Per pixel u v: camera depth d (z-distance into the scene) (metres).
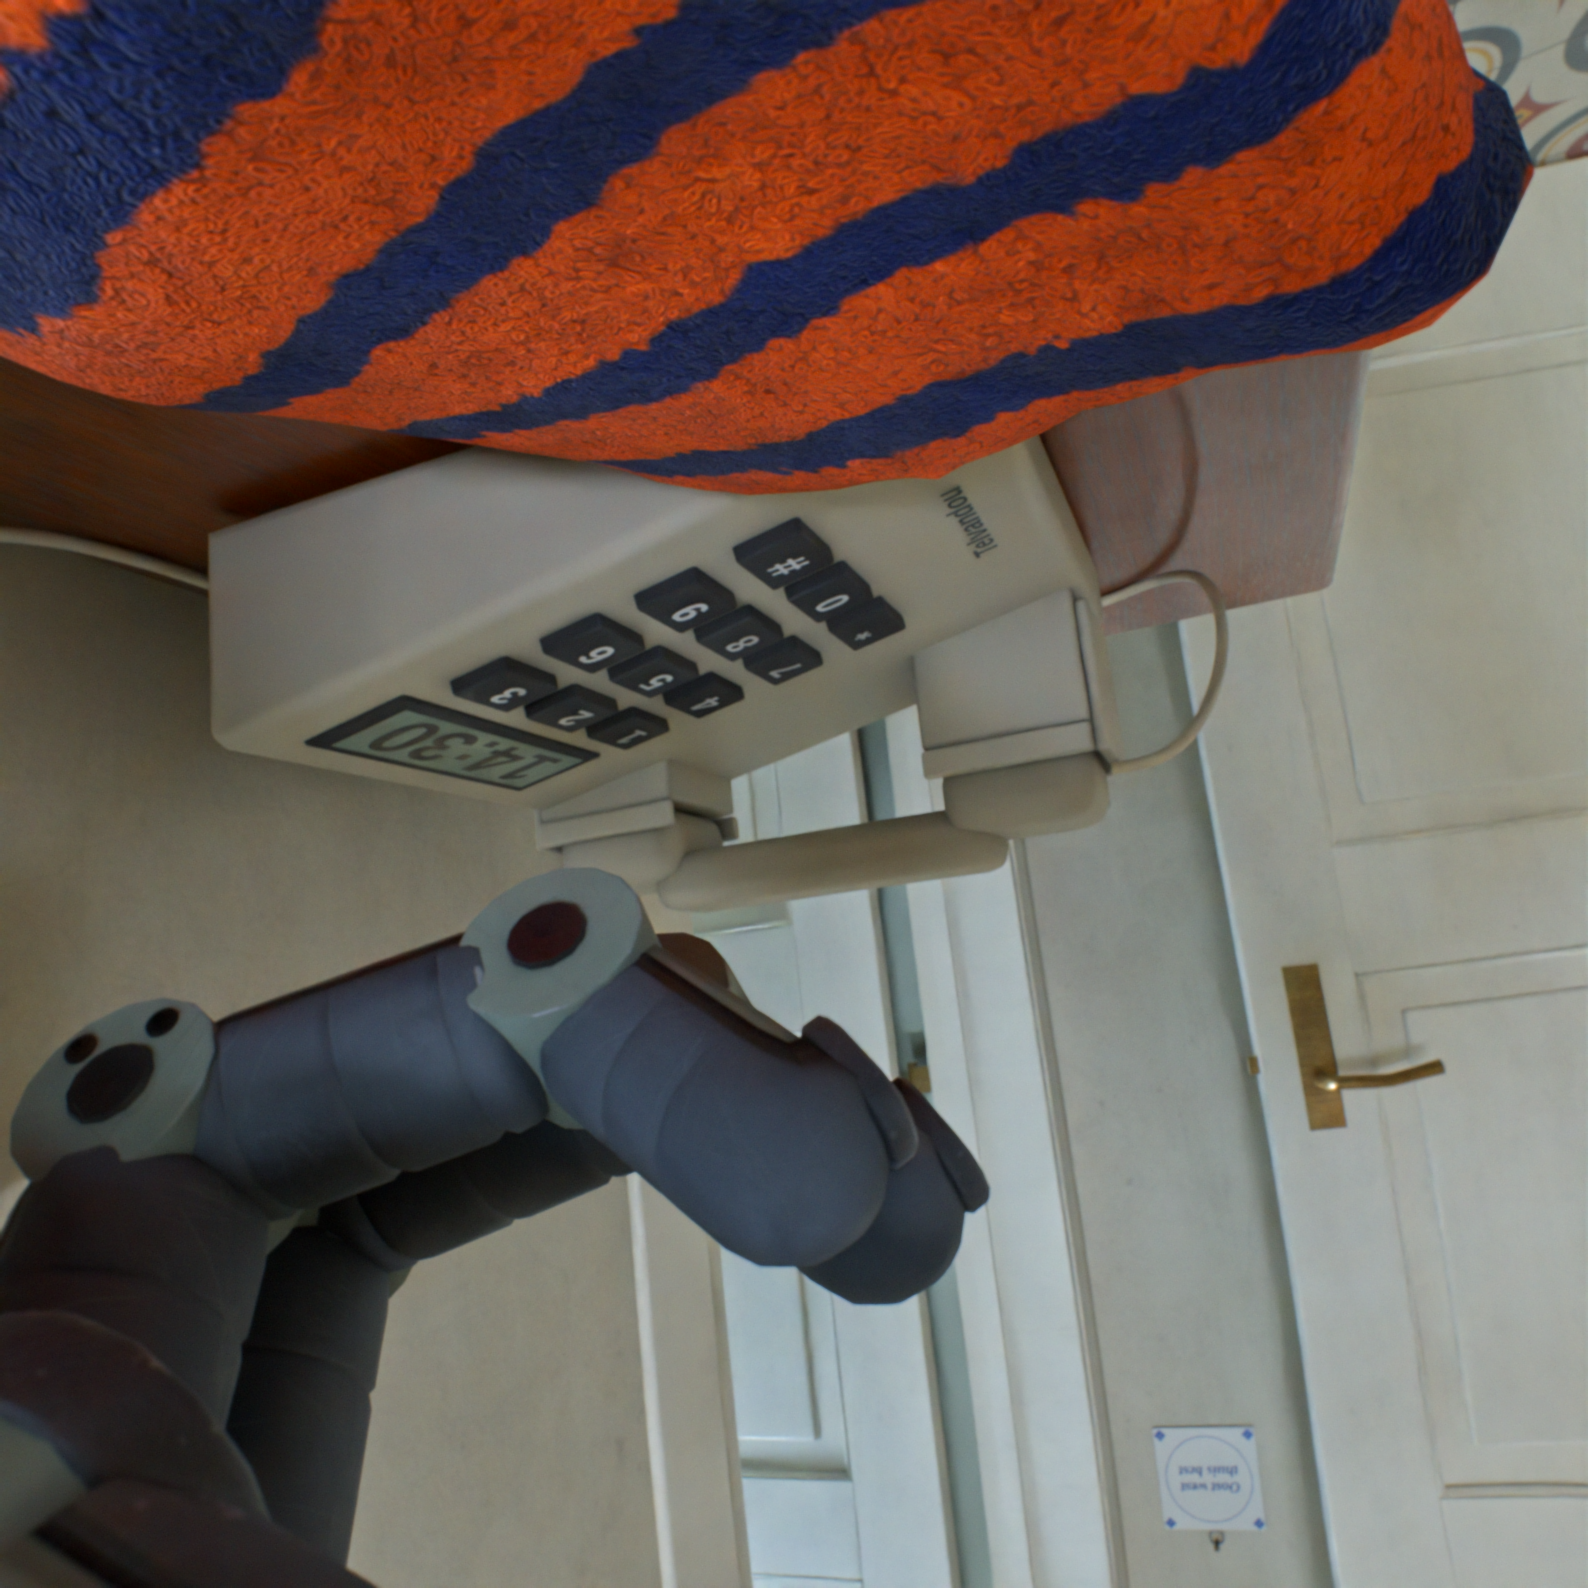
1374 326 0.120
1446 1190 1.257
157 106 0.079
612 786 0.397
